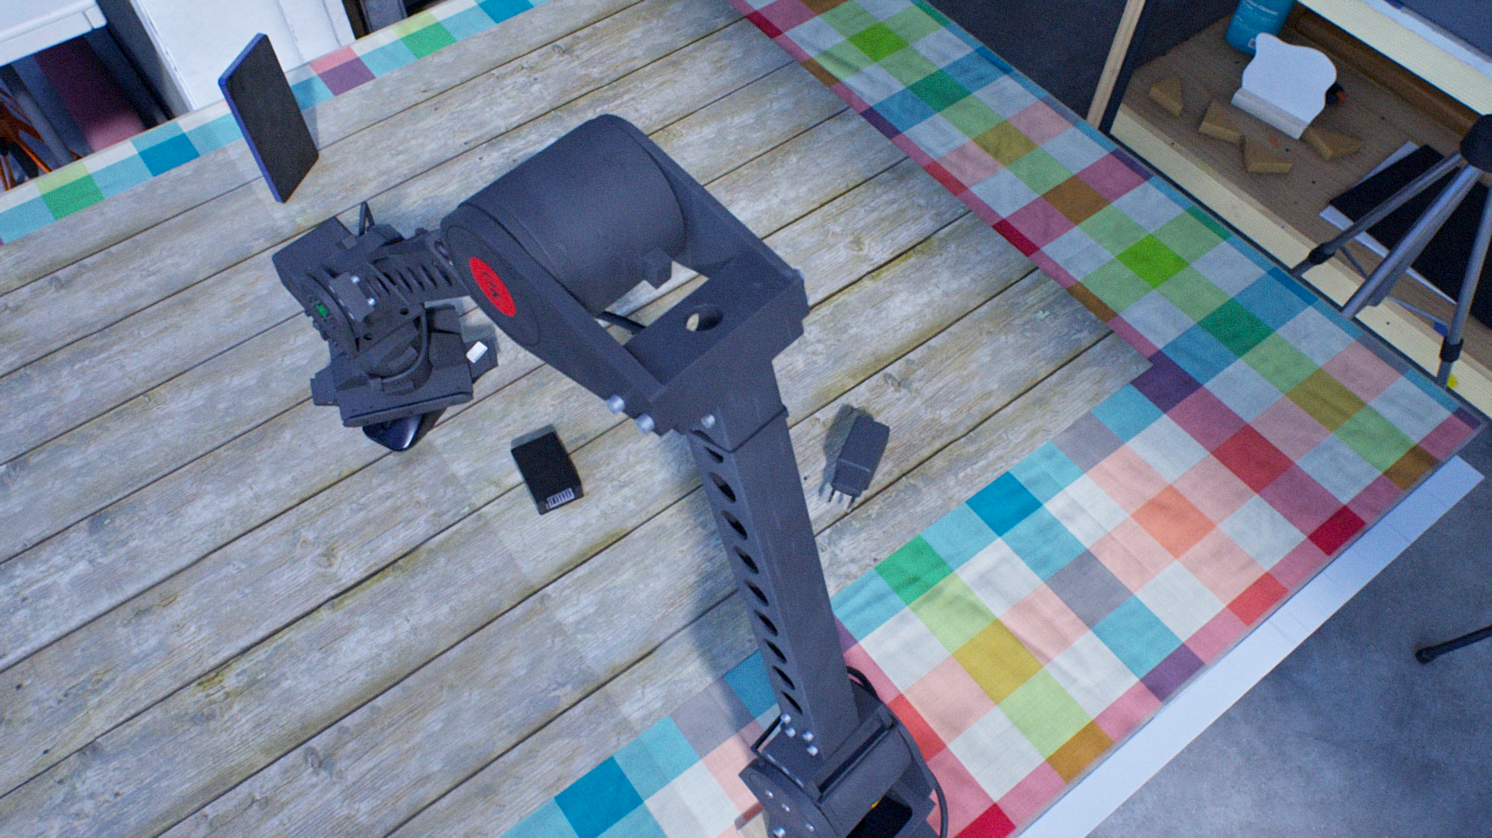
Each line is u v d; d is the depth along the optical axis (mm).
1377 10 1709
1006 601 923
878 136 1220
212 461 996
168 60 1325
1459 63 1650
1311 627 912
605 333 414
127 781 842
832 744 641
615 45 1304
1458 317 1666
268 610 918
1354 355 1059
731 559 537
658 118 1236
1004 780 843
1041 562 942
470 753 853
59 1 1498
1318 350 1062
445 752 854
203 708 873
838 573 935
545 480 957
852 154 1205
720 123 1232
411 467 992
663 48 1301
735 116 1238
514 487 981
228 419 1021
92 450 1003
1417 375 1046
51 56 2391
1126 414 1023
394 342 850
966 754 854
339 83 1272
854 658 896
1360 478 985
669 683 883
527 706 873
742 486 468
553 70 1280
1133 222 1153
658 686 882
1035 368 1049
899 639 905
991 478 984
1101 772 849
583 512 967
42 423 1019
